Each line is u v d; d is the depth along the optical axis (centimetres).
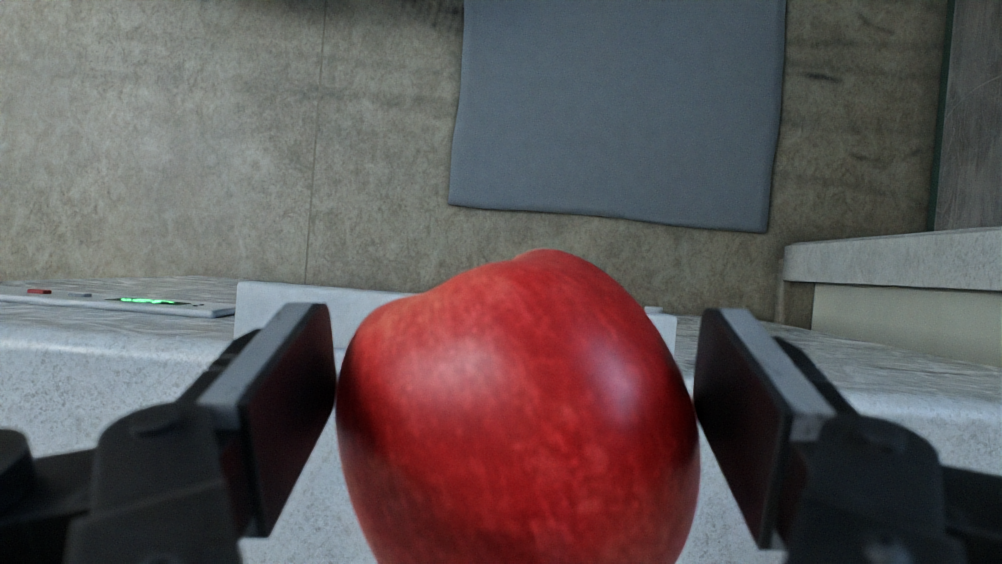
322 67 120.0
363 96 120.1
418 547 10.1
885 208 121.4
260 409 8.6
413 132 120.4
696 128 120.2
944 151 117.5
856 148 121.2
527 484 9.4
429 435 9.8
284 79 120.0
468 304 10.2
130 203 120.1
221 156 120.1
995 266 69.8
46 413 35.9
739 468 9.6
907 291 86.5
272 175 120.3
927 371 54.3
